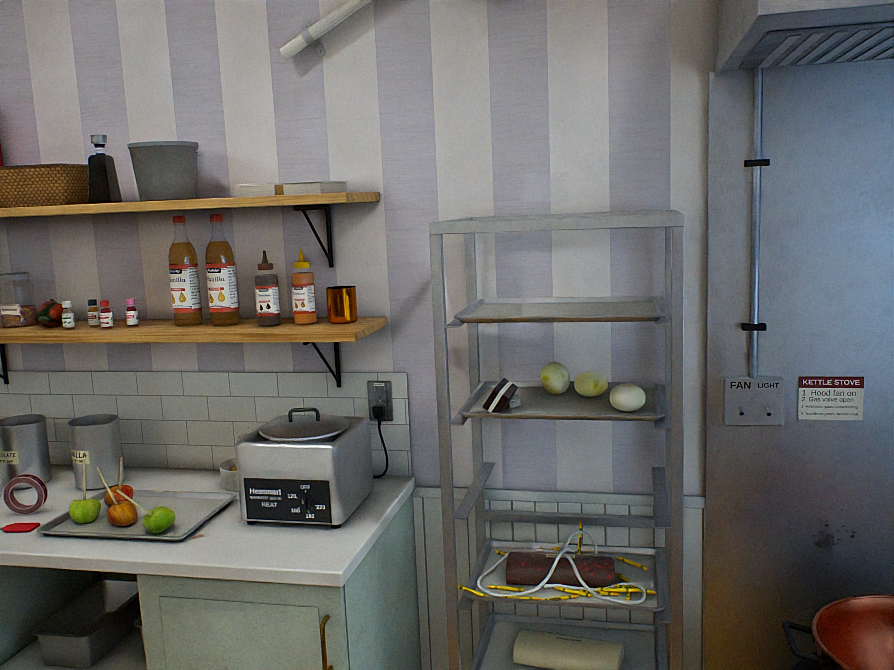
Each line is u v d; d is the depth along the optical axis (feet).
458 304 7.393
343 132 7.359
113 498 6.799
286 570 5.889
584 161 6.952
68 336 7.286
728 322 6.861
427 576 7.887
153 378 8.160
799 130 6.503
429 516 7.774
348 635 6.022
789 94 6.476
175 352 8.088
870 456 6.794
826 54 5.763
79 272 8.171
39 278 8.281
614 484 7.359
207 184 7.723
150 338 7.113
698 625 7.387
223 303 7.290
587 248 7.066
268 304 7.148
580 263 7.100
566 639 6.784
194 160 7.236
